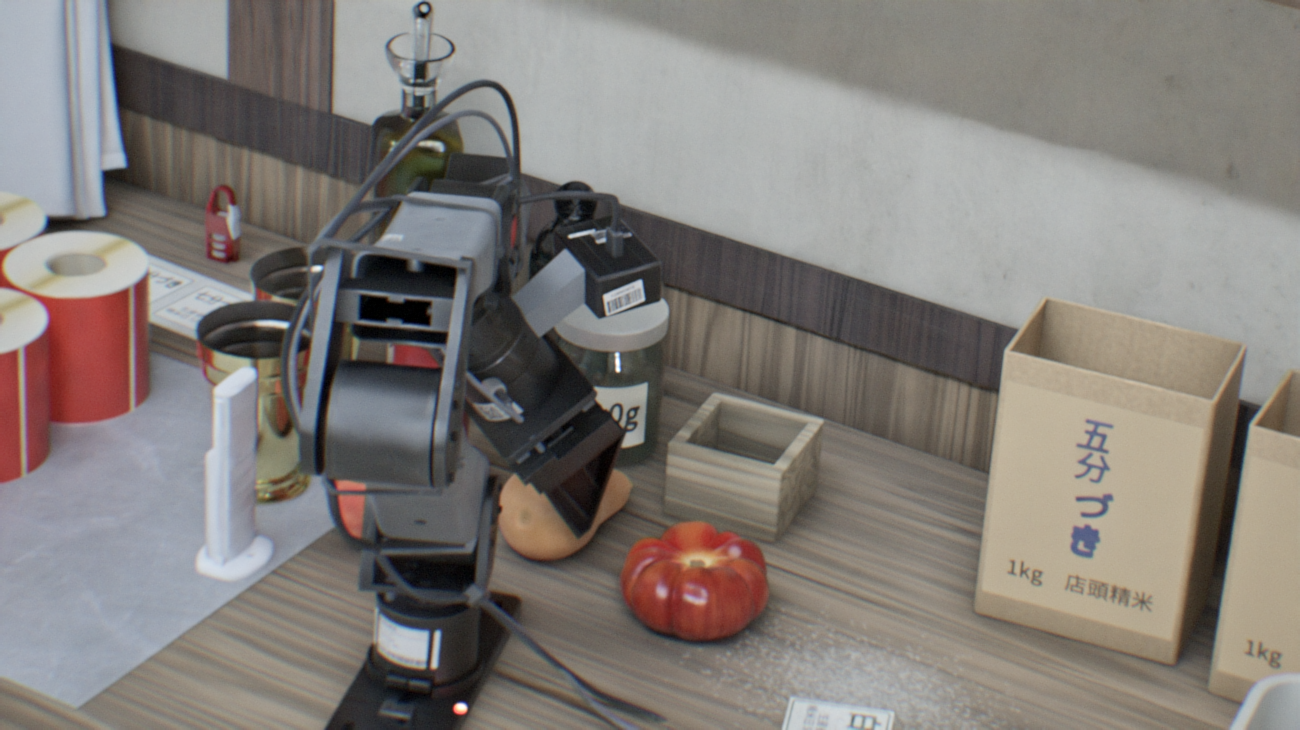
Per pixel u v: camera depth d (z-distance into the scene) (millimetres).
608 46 2281
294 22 2412
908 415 2261
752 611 2002
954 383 2232
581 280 1981
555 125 2328
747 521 2129
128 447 2171
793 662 1998
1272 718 1781
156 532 2074
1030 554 2036
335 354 1676
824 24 2184
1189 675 2023
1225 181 2074
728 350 2320
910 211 2201
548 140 2336
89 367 2175
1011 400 1999
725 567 2003
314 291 1793
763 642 2016
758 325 2299
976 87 2142
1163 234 2109
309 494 2134
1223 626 1983
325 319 1652
